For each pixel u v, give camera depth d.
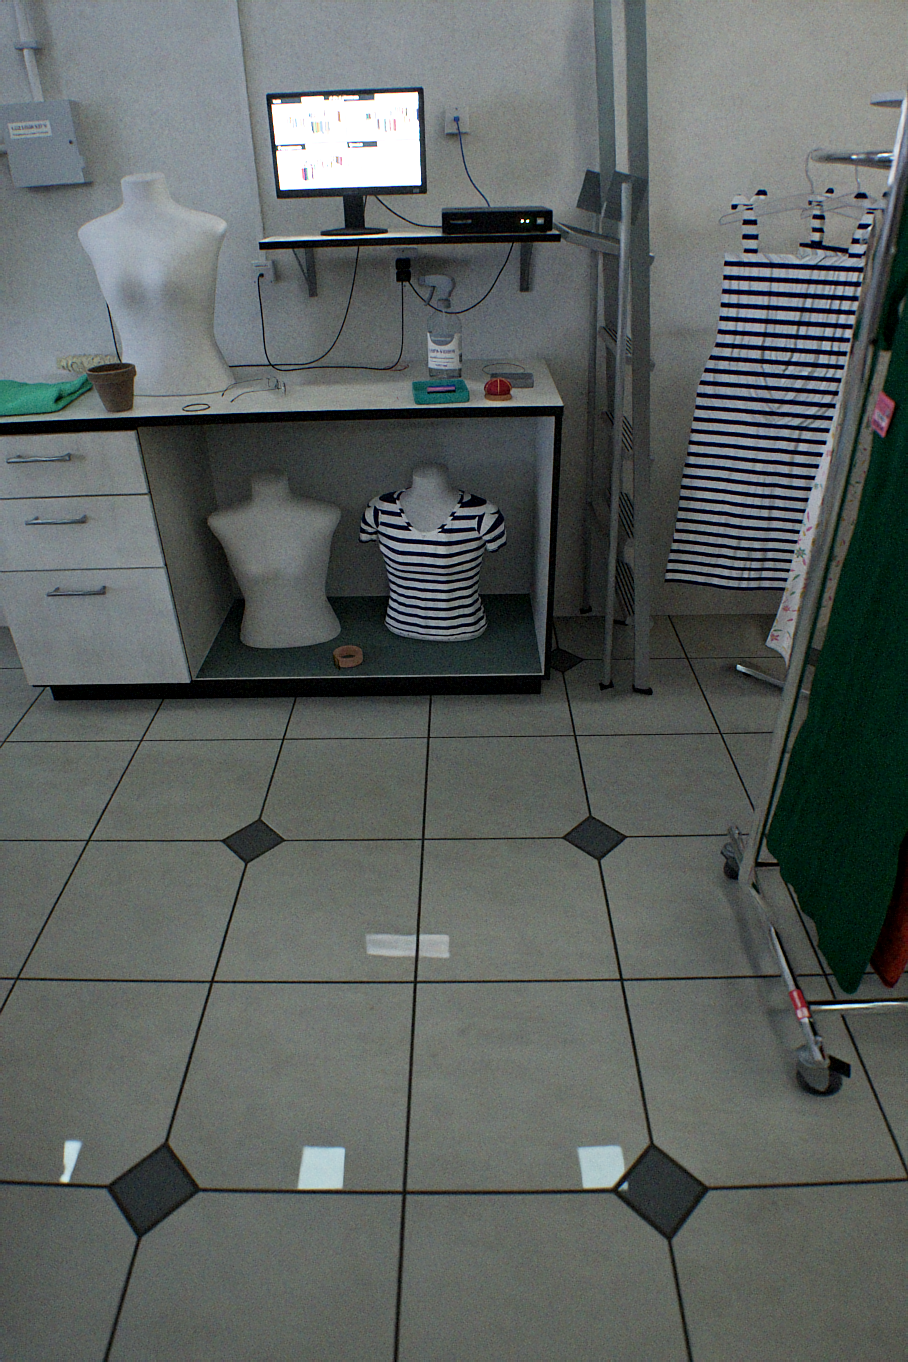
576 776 2.109
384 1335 1.092
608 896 1.766
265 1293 1.137
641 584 2.219
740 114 2.030
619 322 1.840
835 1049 1.442
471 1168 1.287
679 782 2.079
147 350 2.035
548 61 1.975
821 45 1.942
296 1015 1.533
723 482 2.105
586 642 2.679
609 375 2.324
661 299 2.279
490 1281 1.148
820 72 1.974
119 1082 1.419
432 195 2.144
